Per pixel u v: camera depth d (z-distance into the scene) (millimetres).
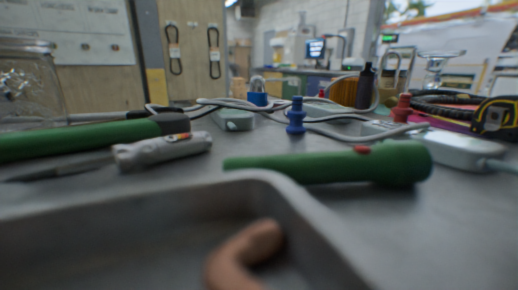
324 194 185
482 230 147
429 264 122
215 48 1698
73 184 198
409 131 266
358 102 506
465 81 5855
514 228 149
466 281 113
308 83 2684
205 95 1804
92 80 1522
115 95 1595
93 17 1413
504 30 5416
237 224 142
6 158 234
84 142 263
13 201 175
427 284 111
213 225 138
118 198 117
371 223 152
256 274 110
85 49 1434
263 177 139
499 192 190
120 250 121
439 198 180
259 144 296
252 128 360
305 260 105
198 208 133
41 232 109
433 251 130
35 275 109
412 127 264
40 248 110
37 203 113
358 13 4817
